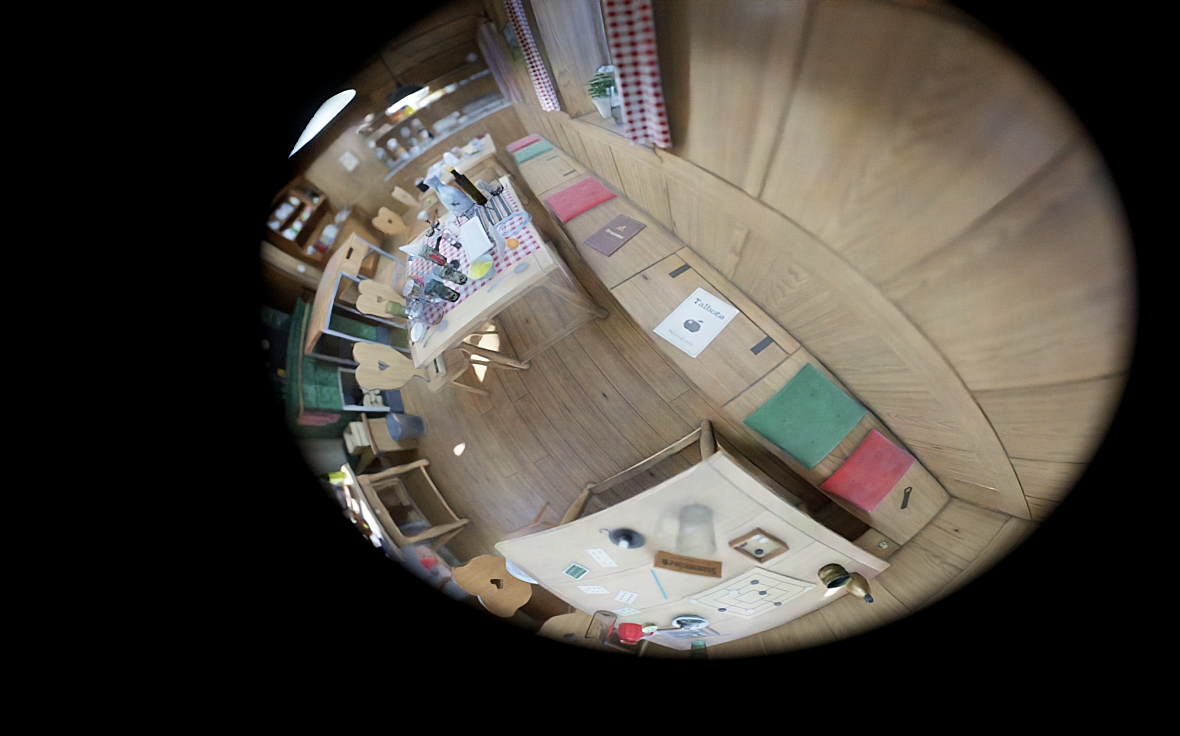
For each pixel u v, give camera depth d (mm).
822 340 739
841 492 568
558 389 1191
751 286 886
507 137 2270
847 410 725
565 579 209
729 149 441
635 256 1048
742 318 924
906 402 531
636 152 734
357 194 1143
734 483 426
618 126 792
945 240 233
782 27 129
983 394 264
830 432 690
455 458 877
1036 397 141
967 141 118
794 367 838
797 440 684
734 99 313
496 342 1298
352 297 1230
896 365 494
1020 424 174
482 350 866
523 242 731
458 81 1128
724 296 970
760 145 370
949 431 399
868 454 634
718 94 322
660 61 307
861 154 249
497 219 793
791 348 871
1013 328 182
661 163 669
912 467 597
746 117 336
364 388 357
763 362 848
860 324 529
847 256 427
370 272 1477
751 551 312
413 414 965
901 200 255
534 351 1181
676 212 905
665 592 219
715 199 629
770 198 478
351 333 778
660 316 926
